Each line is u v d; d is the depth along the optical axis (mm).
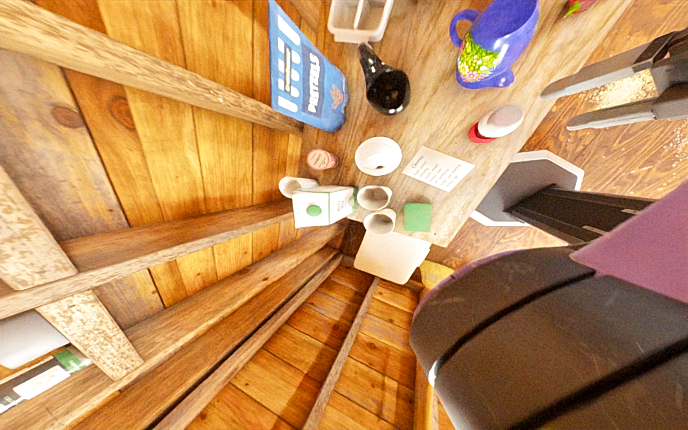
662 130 762
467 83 343
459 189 434
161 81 243
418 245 970
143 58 222
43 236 218
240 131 505
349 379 824
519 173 798
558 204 647
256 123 535
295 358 863
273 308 938
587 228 481
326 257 1479
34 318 269
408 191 480
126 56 210
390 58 382
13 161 249
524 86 329
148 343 457
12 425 308
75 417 341
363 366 887
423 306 65
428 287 1156
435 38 345
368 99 371
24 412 323
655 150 790
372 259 1120
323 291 1313
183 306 567
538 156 762
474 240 1217
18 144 247
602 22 274
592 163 874
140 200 385
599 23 275
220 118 447
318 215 361
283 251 964
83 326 291
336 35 369
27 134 249
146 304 495
